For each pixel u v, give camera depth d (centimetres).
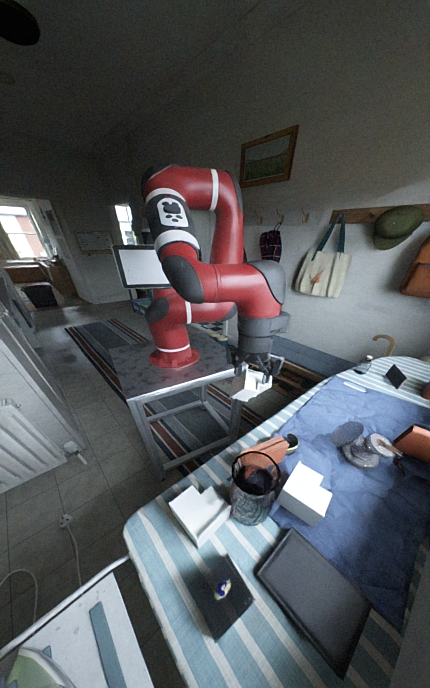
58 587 80.9
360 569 33.5
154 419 142.1
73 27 124.4
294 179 138.1
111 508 104.7
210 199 53.1
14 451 90.6
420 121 93.3
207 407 152.0
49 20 120.7
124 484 114.9
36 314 354.9
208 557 34.5
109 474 119.6
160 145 209.9
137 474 119.9
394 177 105.9
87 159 308.0
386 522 39.1
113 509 104.3
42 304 387.0
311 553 33.9
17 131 252.7
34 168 282.4
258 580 32.3
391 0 85.9
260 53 123.3
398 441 53.3
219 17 116.9
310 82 113.3
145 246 63.2
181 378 81.0
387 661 26.4
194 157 186.9
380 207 112.8
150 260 66.0
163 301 67.1
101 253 377.5
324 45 104.1
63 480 116.1
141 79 164.4
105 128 240.8
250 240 181.6
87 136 261.3
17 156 269.0
